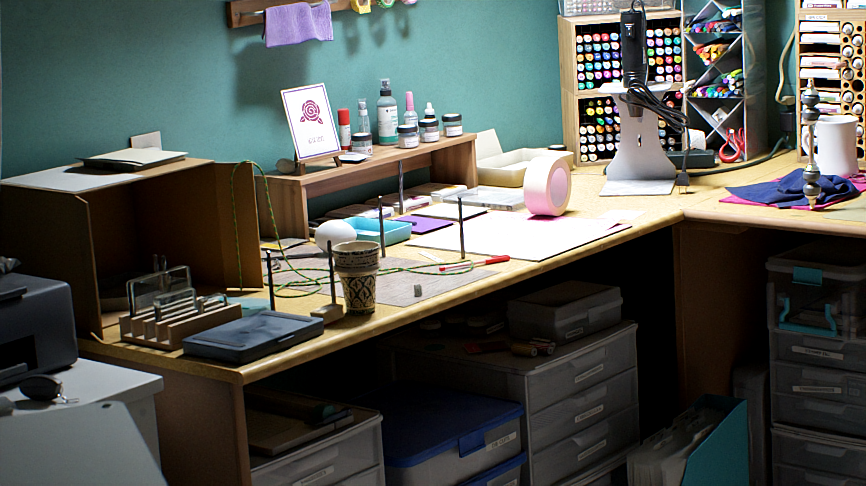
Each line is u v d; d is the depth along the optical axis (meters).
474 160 3.675
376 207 3.503
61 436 1.906
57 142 3.007
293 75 3.431
